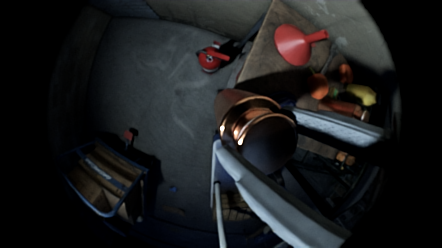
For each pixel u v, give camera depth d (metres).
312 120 0.095
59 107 0.454
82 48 0.581
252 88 0.371
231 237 1.837
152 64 1.024
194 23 0.896
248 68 0.357
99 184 0.481
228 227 1.682
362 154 0.050
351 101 0.420
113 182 0.523
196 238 1.786
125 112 1.099
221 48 1.049
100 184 0.482
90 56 0.789
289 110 0.117
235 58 1.079
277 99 0.361
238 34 0.869
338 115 0.078
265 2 0.377
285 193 0.050
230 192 1.089
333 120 0.077
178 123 1.174
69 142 0.683
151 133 1.175
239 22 0.668
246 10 0.503
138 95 1.076
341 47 0.346
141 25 0.898
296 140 0.110
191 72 1.079
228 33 0.919
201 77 1.097
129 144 1.183
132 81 1.037
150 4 0.591
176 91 1.106
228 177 1.039
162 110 1.133
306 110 0.104
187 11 0.684
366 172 0.280
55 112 0.382
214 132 1.221
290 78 0.372
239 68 0.897
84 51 0.640
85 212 1.327
